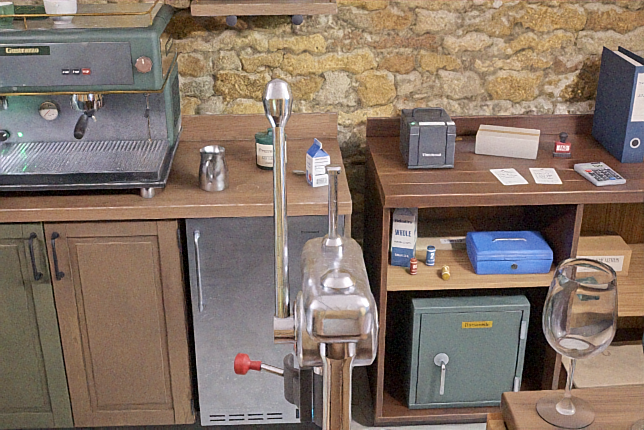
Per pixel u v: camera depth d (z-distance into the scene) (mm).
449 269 2669
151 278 2459
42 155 2516
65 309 2483
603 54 2777
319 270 878
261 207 2350
